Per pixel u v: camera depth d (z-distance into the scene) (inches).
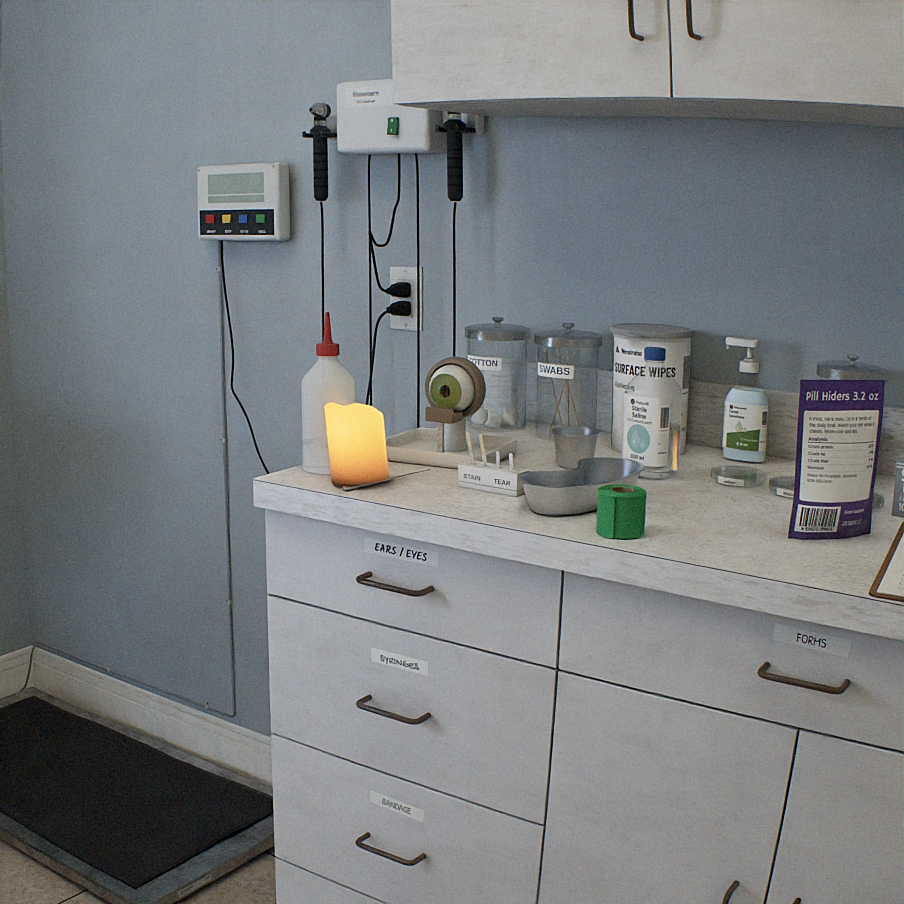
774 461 65.36
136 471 105.29
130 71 95.74
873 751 43.80
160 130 94.83
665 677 49.97
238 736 103.20
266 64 86.12
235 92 88.71
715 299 67.59
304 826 67.04
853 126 59.09
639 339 64.99
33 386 112.93
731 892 48.42
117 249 101.11
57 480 113.33
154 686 109.77
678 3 53.14
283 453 93.26
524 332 72.71
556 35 58.10
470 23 61.27
